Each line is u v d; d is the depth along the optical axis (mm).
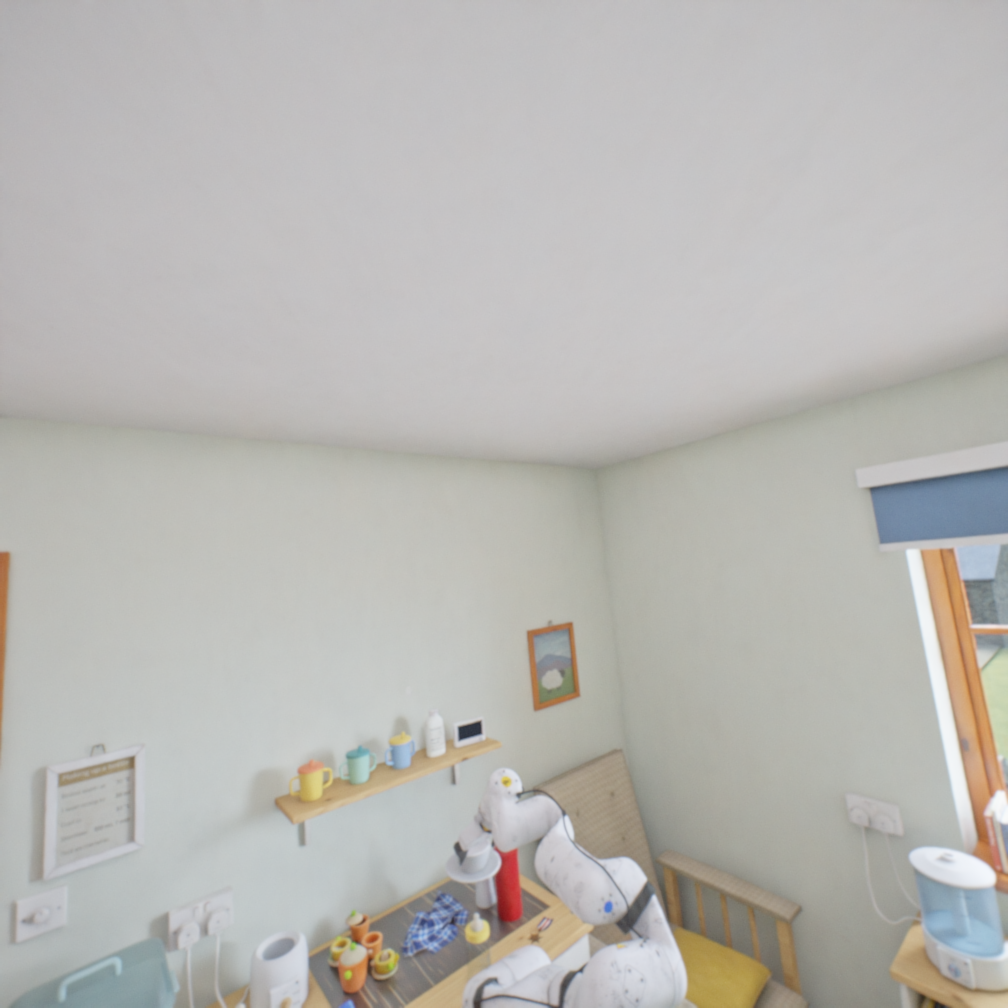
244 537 1549
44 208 616
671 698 2278
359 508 1799
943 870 1326
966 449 1458
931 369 1525
